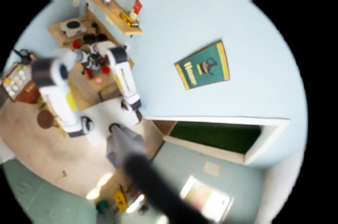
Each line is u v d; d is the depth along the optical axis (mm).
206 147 1180
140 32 322
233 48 152
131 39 424
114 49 176
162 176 57
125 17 207
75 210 444
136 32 305
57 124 691
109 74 628
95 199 966
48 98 93
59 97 115
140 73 733
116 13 184
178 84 574
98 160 1151
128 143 132
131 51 538
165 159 1715
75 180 816
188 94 586
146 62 571
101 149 1194
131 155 90
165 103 894
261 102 183
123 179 1482
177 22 202
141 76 764
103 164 1209
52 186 453
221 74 289
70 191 695
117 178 1388
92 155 1083
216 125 1438
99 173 1144
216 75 315
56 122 678
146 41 394
